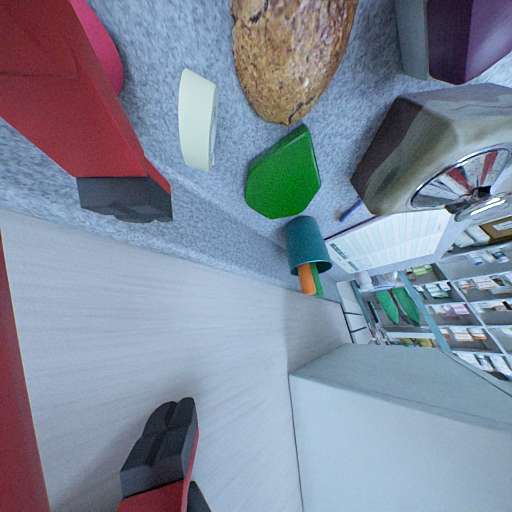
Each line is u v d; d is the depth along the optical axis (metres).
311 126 0.121
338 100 0.107
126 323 0.102
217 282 0.176
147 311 0.114
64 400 0.074
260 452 0.141
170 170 0.151
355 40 0.083
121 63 0.085
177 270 0.144
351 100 0.107
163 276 0.132
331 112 0.113
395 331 0.923
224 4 0.072
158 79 0.095
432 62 0.069
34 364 0.072
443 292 1.601
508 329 1.179
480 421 0.099
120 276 0.109
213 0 0.071
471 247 1.596
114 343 0.095
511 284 1.352
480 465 0.093
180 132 0.083
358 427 0.141
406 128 0.100
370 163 0.136
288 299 0.294
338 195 0.190
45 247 0.087
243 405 0.145
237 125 0.119
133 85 0.097
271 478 0.139
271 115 0.100
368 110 0.112
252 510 0.118
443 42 0.060
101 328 0.093
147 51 0.084
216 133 0.124
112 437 0.081
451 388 0.148
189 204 0.161
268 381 0.180
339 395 0.159
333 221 0.240
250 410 0.149
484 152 0.082
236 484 0.117
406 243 0.297
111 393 0.086
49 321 0.079
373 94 0.104
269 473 0.140
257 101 0.093
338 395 0.160
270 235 0.273
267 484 0.135
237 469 0.121
